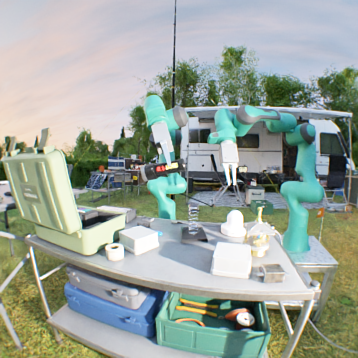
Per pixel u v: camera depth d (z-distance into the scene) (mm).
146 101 716
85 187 6094
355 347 419
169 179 1127
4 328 520
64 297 880
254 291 326
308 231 2024
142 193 5410
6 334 492
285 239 902
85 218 603
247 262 377
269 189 6524
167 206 1117
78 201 3843
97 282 576
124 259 470
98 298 589
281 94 14145
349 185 3009
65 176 381
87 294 601
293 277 355
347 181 3340
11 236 555
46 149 351
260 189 3644
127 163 5203
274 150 5656
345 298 770
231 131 788
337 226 2087
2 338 459
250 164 5891
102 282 570
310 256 754
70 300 600
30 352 455
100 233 505
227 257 401
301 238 828
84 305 593
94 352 563
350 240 1584
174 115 756
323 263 666
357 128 10278
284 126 843
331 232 1919
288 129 867
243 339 420
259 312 566
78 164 5986
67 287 620
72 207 402
